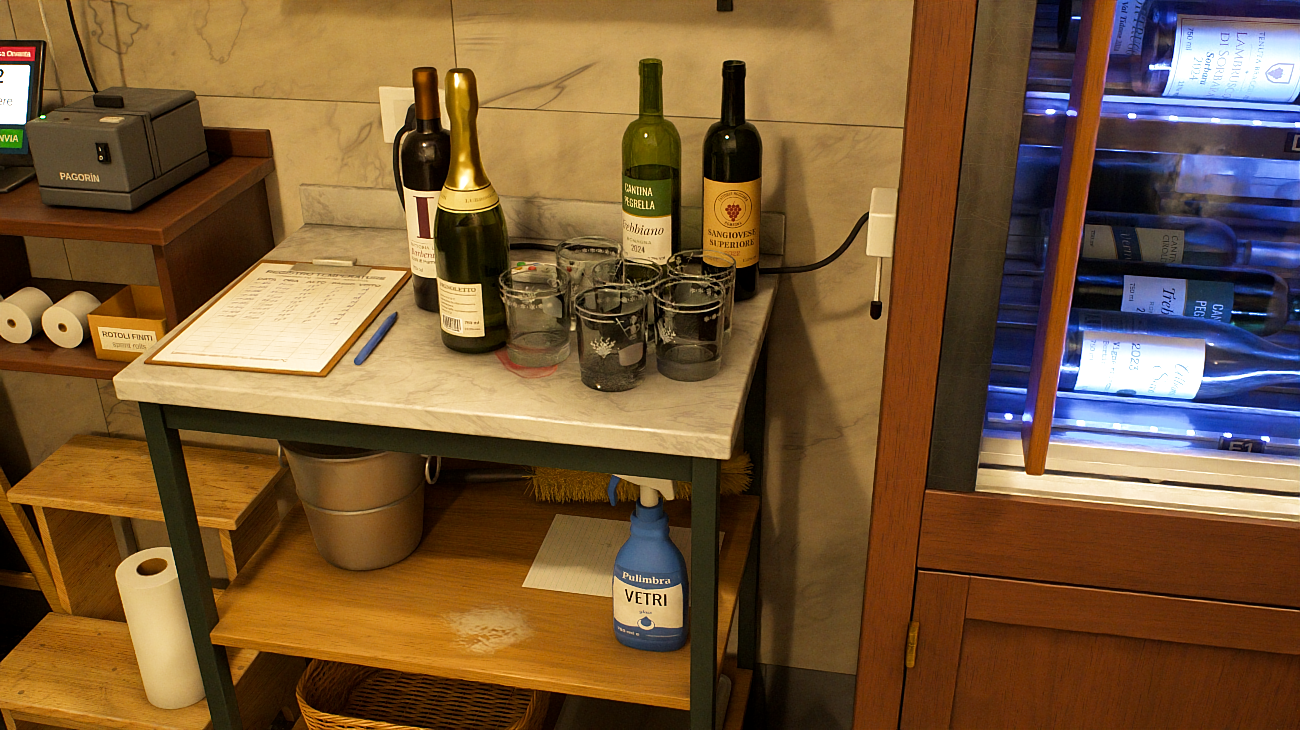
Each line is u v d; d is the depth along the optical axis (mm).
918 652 1204
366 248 1765
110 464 2010
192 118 1712
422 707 1960
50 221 1594
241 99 1802
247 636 1593
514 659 1551
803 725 2126
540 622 1616
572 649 1568
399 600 1659
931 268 1024
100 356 1745
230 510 1889
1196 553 1094
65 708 1859
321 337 1495
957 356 1059
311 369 1420
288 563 1734
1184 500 1101
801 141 1664
